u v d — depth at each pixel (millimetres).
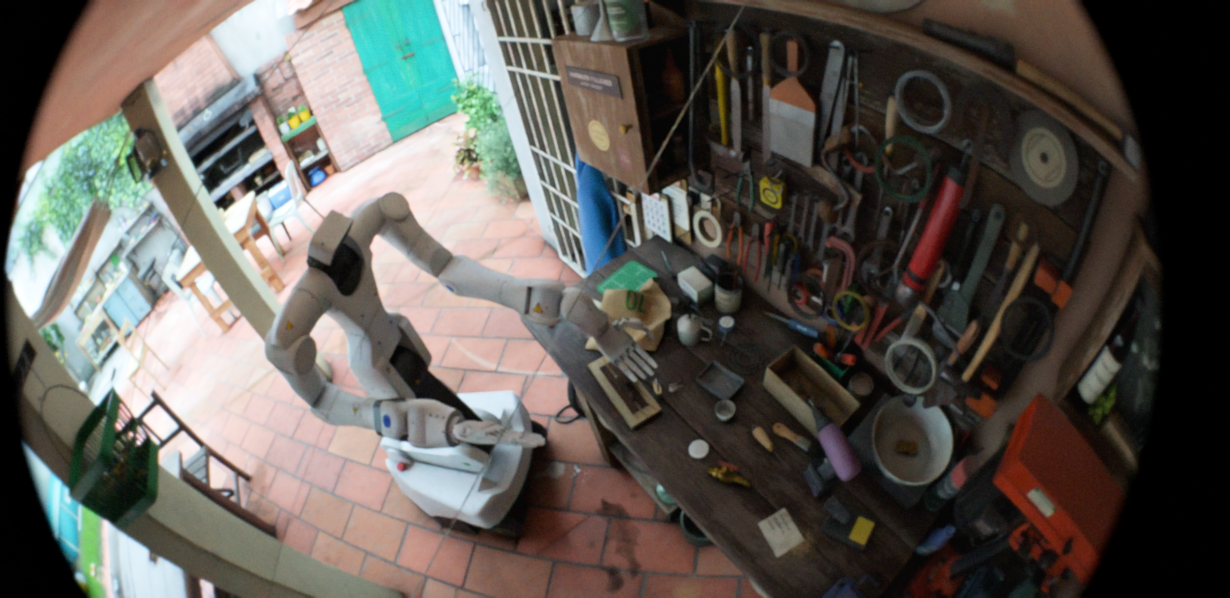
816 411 817
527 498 1766
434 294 2865
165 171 1258
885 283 811
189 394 2694
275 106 4386
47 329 2396
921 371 802
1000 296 530
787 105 737
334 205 4443
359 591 1182
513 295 1041
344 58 4313
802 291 1037
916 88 514
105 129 2607
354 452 2069
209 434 2320
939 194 543
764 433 981
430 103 5355
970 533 464
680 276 1341
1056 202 322
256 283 1925
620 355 1092
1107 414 267
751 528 842
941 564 631
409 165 4639
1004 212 438
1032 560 331
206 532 640
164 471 605
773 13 679
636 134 1012
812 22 618
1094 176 225
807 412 947
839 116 672
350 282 950
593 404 1173
